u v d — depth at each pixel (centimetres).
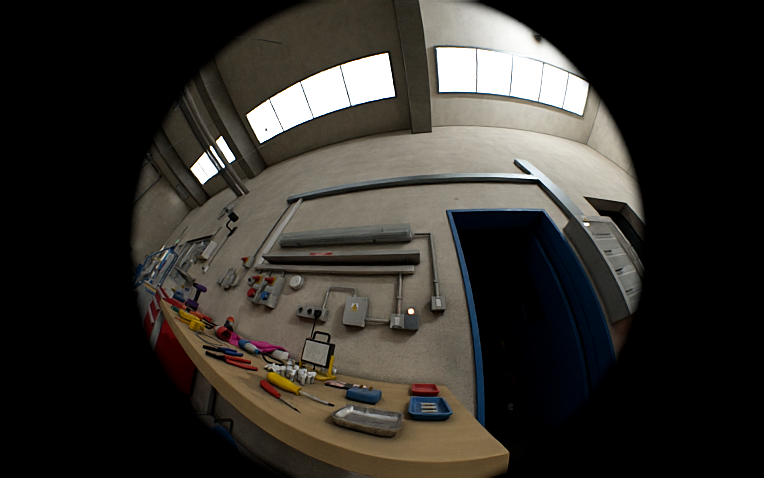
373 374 60.6
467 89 262.5
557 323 76.3
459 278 84.8
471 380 50.9
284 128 365.9
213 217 284.0
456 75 241.0
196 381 50.2
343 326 78.5
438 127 347.2
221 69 164.3
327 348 52.7
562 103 196.0
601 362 30.7
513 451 44.3
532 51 129.6
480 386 47.4
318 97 303.7
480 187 138.9
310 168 282.0
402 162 206.6
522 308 128.8
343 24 156.6
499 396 141.3
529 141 232.9
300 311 84.9
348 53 218.0
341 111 338.6
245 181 437.8
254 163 412.1
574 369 47.2
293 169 316.9
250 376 24.8
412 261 96.1
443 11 118.7
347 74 260.4
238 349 43.5
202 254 147.4
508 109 273.2
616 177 119.3
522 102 245.4
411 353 64.6
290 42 172.3
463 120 328.4
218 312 94.1
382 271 93.5
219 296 106.2
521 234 170.5
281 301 94.5
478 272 329.4
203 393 45.3
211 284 119.6
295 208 172.9
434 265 91.0
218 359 23.9
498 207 116.5
